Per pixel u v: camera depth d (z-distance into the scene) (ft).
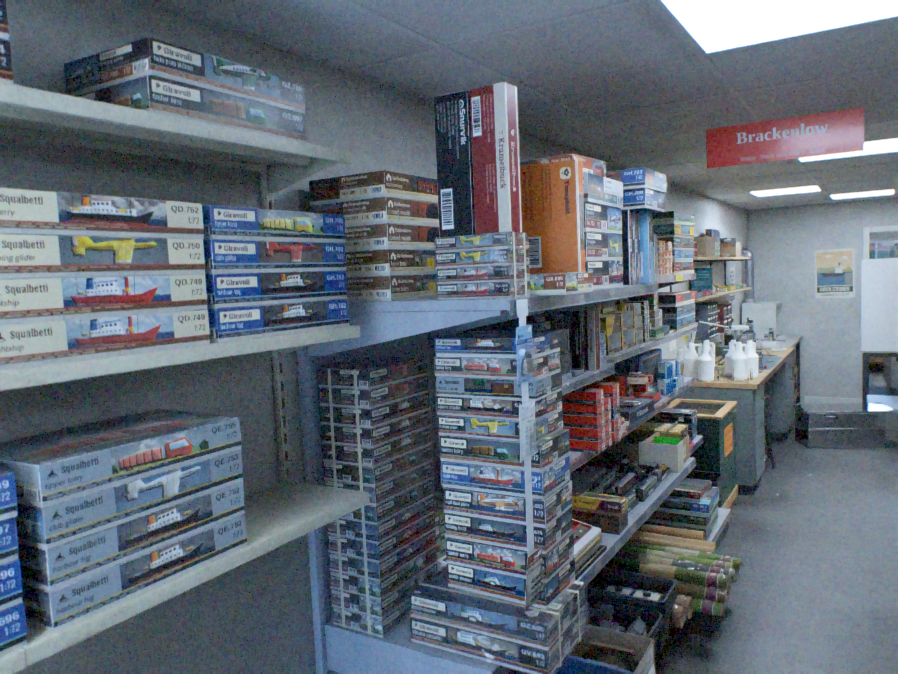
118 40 5.210
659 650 9.751
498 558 6.316
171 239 4.438
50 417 4.796
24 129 4.566
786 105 10.012
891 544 14.273
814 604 11.926
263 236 5.092
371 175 6.292
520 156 10.967
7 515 3.606
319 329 5.612
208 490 4.693
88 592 3.983
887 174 18.890
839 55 7.671
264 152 5.620
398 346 8.068
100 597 4.044
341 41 6.508
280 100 5.239
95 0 5.057
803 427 22.152
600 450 8.994
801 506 16.724
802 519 15.878
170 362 4.401
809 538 14.773
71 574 3.903
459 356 6.366
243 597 6.251
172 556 4.453
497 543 6.338
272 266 5.173
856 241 27.213
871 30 6.885
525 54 7.145
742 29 6.680
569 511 6.581
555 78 8.084
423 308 6.041
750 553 14.144
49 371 3.763
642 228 8.656
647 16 6.224
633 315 11.778
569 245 6.250
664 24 6.449
